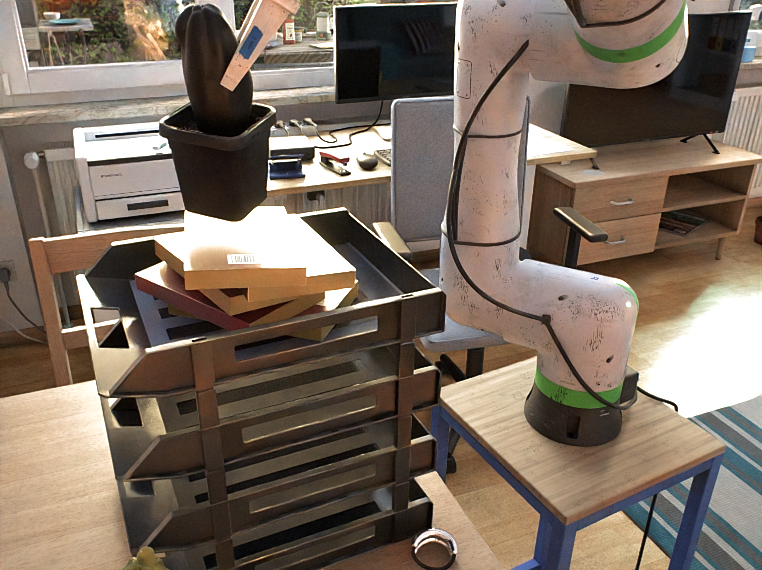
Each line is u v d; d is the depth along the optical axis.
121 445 0.693
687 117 3.137
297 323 0.663
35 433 1.024
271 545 0.839
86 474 0.948
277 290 0.664
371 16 2.420
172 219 2.184
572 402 1.074
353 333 0.728
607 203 2.907
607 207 2.916
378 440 0.867
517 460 1.063
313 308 0.732
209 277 0.630
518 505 1.935
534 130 2.720
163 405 0.771
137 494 0.898
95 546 0.838
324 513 0.885
